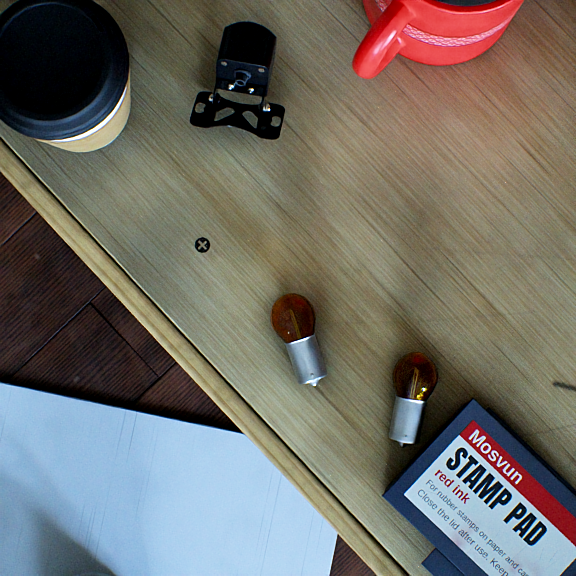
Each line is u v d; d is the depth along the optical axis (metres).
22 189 0.632
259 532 1.499
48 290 1.529
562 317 0.629
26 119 0.527
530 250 0.631
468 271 0.630
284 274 0.629
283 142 0.634
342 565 1.510
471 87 0.636
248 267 0.630
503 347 0.628
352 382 0.626
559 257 0.631
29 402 1.508
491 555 0.604
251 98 0.635
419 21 0.568
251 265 0.630
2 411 1.507
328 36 0.638
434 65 0.637
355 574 1.509
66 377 1.522
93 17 0.559
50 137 0.536
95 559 1.496
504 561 0.604
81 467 1.503
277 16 0.638
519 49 0.638
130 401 1.521
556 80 0.637
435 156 0.634
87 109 0.526
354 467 0.623
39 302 1.528
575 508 0.606
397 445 0.624
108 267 0.629
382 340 0.628
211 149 0.633
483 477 0.606
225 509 1.501
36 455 1.503
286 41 0.637
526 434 0.625
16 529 1.497
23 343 1.525
